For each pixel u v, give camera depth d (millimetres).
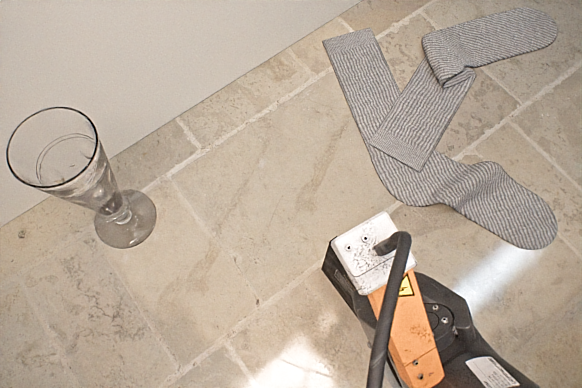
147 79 575
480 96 688
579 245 605
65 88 504
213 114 677
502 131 666
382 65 702
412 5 750
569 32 730
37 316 573
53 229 614
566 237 609
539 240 602
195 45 583
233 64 665
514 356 555
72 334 565
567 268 594
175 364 553
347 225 615
